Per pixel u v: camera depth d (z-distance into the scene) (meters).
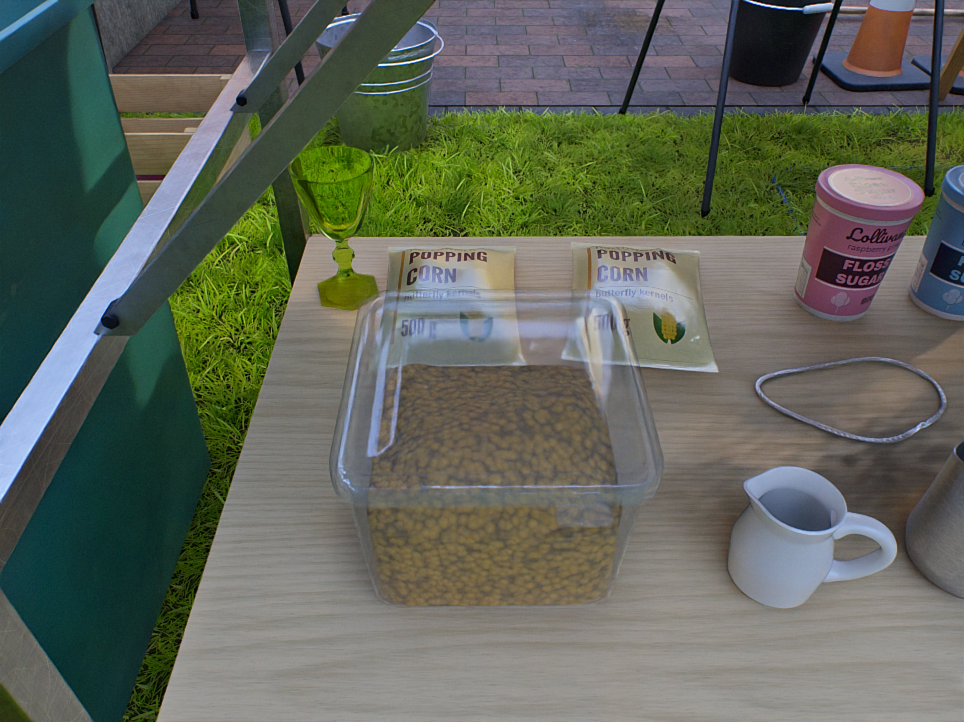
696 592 0.569
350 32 0.338
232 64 2.320
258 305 1.380
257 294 1.382
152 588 0.882
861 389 0.742
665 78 2.250
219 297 1.379
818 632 0.545
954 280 0.798
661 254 0.841
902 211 0.728
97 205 0.731
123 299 0.428
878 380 0.752
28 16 0.607
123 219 0.788
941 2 1.540
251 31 0.803
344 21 1.854
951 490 0.536
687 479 0.653
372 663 0.526
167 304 0.911
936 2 1.545
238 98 0.681
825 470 0.662
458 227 1.590
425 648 0.534
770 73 2.173
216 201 0.390
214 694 0.508
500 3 2.822
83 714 0.415
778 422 0.707
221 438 1.106
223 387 1.184
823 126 1.971
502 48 2.444
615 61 2.358
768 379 0.752
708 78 2.252
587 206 1.663
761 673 0.522
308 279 0.880
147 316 0.436
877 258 0.767
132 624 0.829
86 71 0.705
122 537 0.800
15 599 0.608
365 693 0.509
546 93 2.156
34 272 0.626
